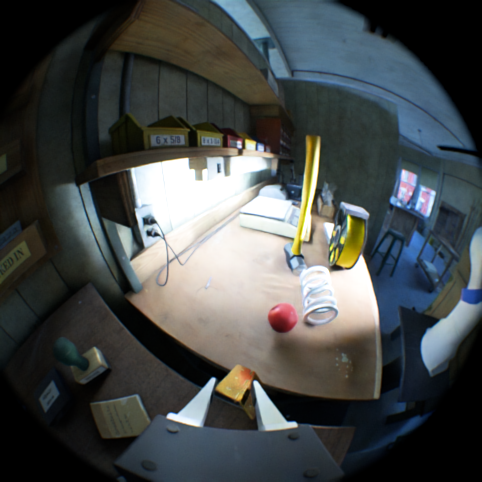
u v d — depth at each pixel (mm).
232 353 250
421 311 491
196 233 607
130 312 430
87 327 168
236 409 104
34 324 112
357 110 899
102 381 101
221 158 376
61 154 149
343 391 139
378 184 1215
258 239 612
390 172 1042
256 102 661
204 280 426
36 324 119
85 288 245
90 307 206
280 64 1135
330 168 1481
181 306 348
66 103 91
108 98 177
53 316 155
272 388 196
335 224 472
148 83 241
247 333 288
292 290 383
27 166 76
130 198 175
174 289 395
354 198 1484
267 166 767
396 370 171
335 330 263
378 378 125
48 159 124
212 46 171
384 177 1124
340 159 1358
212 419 92
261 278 429
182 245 547
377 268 1602
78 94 102
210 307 348
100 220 256
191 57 214
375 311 273
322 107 1117
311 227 705
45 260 161
